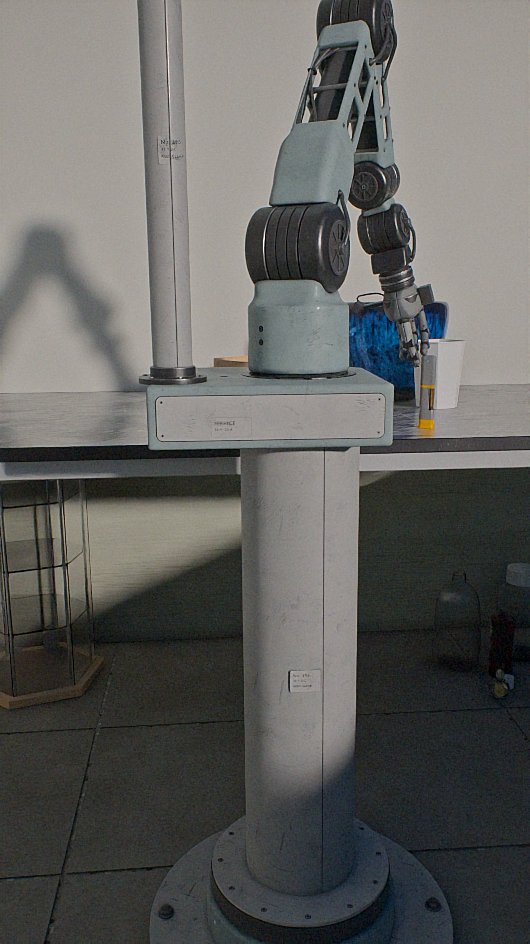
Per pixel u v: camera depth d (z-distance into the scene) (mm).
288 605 1121
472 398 1928
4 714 2029
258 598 1143
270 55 1992
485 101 2054
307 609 1120
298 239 1060
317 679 1143
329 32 1193
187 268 1028
